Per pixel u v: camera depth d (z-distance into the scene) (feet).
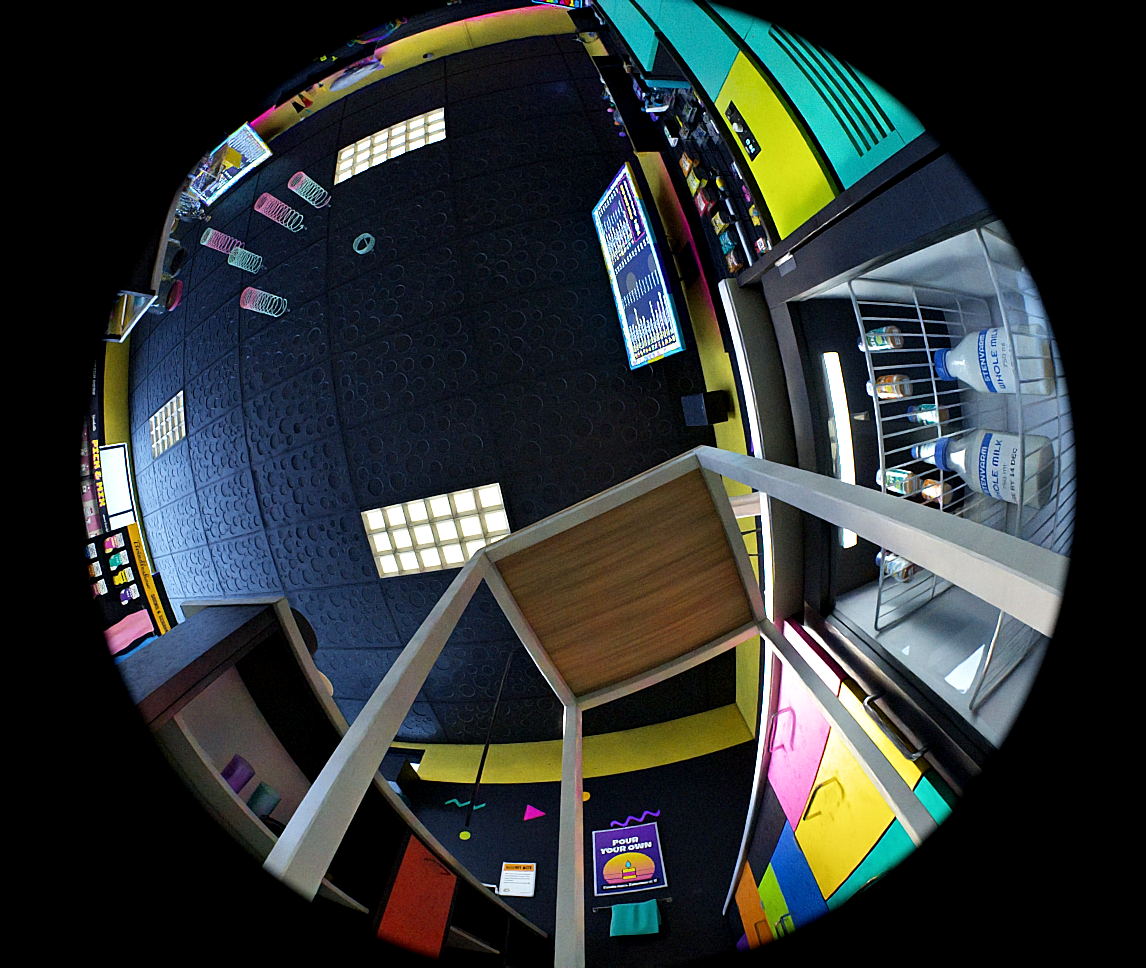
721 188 4.532
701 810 6.619
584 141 7.999
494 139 7.944
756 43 0.863
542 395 9.098
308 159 7.681
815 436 1.648
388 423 9.168
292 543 9.644
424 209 8.312
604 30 4.738
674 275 8.668
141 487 9.387
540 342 8.919
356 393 9.039
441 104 7.588
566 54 7.209
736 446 7.937
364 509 9.446
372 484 9.397
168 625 5.056
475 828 6.933
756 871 2.395
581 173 8.204
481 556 2.033
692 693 10.301
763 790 2.555
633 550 2.182
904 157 0.476
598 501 2.065
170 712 0.911
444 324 8.842
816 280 1.250
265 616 2.142
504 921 2.970
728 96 1.460
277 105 5.224
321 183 7.937
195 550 9.755
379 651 10.100
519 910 4.253
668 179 6.814
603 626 2.249
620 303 8.391
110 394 7.341
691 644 2.273
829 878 1.040
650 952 2.821
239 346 8.723
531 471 9.324
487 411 9.124
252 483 9.353
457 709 10.369
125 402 8.520
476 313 8.797
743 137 1.613
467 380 9.049
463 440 9.241
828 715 1.248
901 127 0.551
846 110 0.768
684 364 8.979
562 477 9.376
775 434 2.094
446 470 9.340
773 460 2.116
